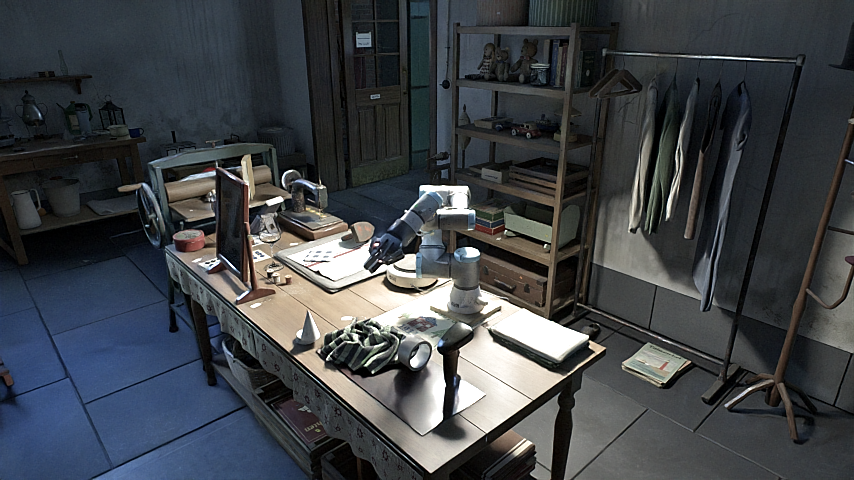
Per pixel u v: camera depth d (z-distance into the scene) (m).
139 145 4.979
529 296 3.300
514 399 1.463
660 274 3.057
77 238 4.586
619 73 2.644
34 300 3.575
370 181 6.059
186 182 2.741
